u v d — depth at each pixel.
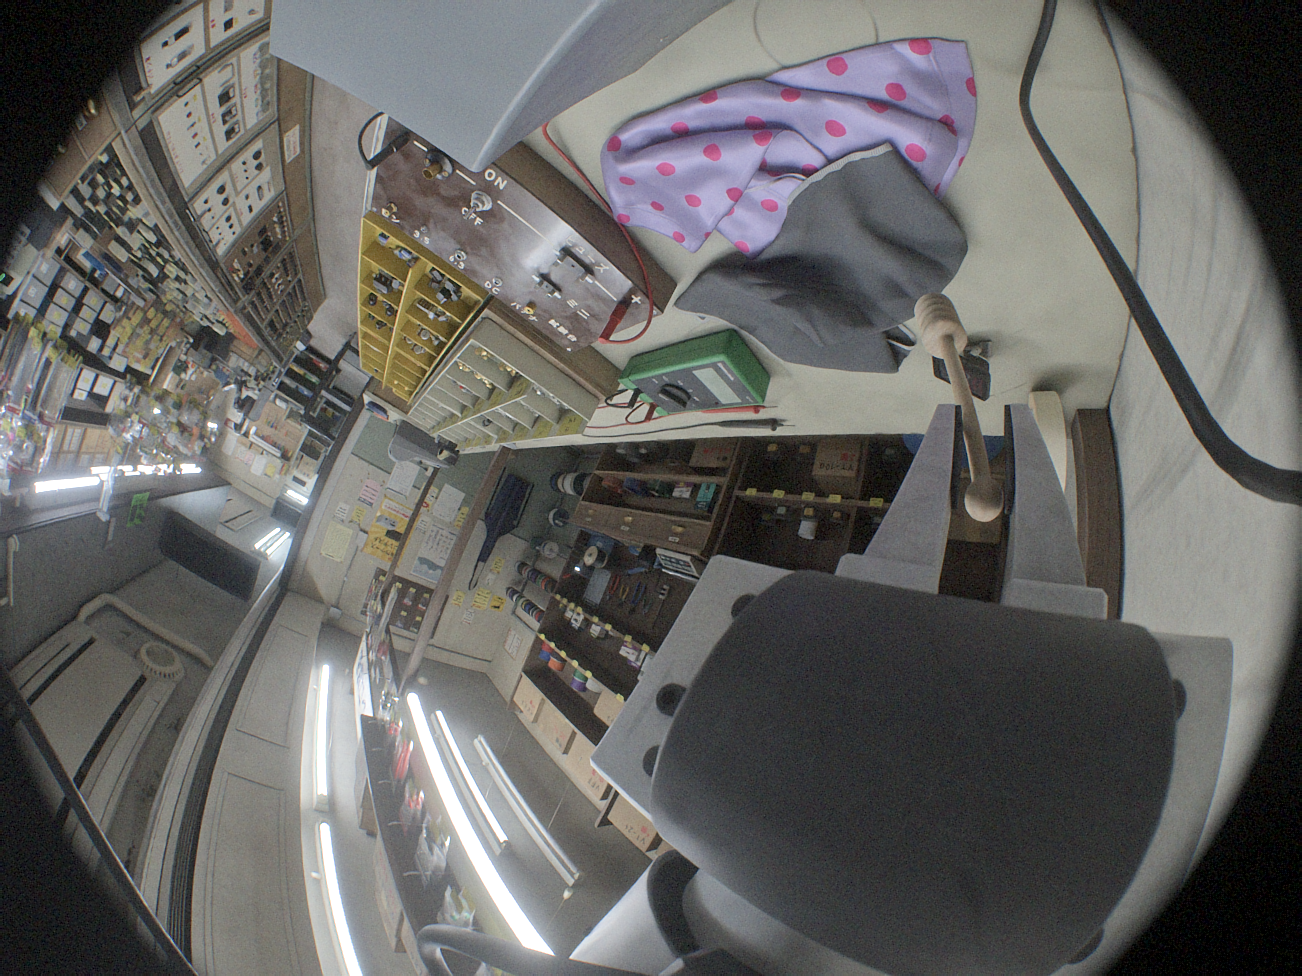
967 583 1.138
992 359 0.217
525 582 3.491
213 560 1.400
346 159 0.899
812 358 0.312
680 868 0.060
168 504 1.148
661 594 2.237
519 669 2.973
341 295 2.211
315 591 2.293
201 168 0.311
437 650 3.005
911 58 0.067
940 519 0.071
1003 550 0.890
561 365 0.461
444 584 1.098
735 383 0.374
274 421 3.973
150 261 0.417
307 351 3.963
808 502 1.586
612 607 2.547
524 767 1.965
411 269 0.336
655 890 0.056
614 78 0.116
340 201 1.170
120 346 0.756
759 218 0.216
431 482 2.080
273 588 1.946
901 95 0.090
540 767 2.047
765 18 0.082
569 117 0.181
